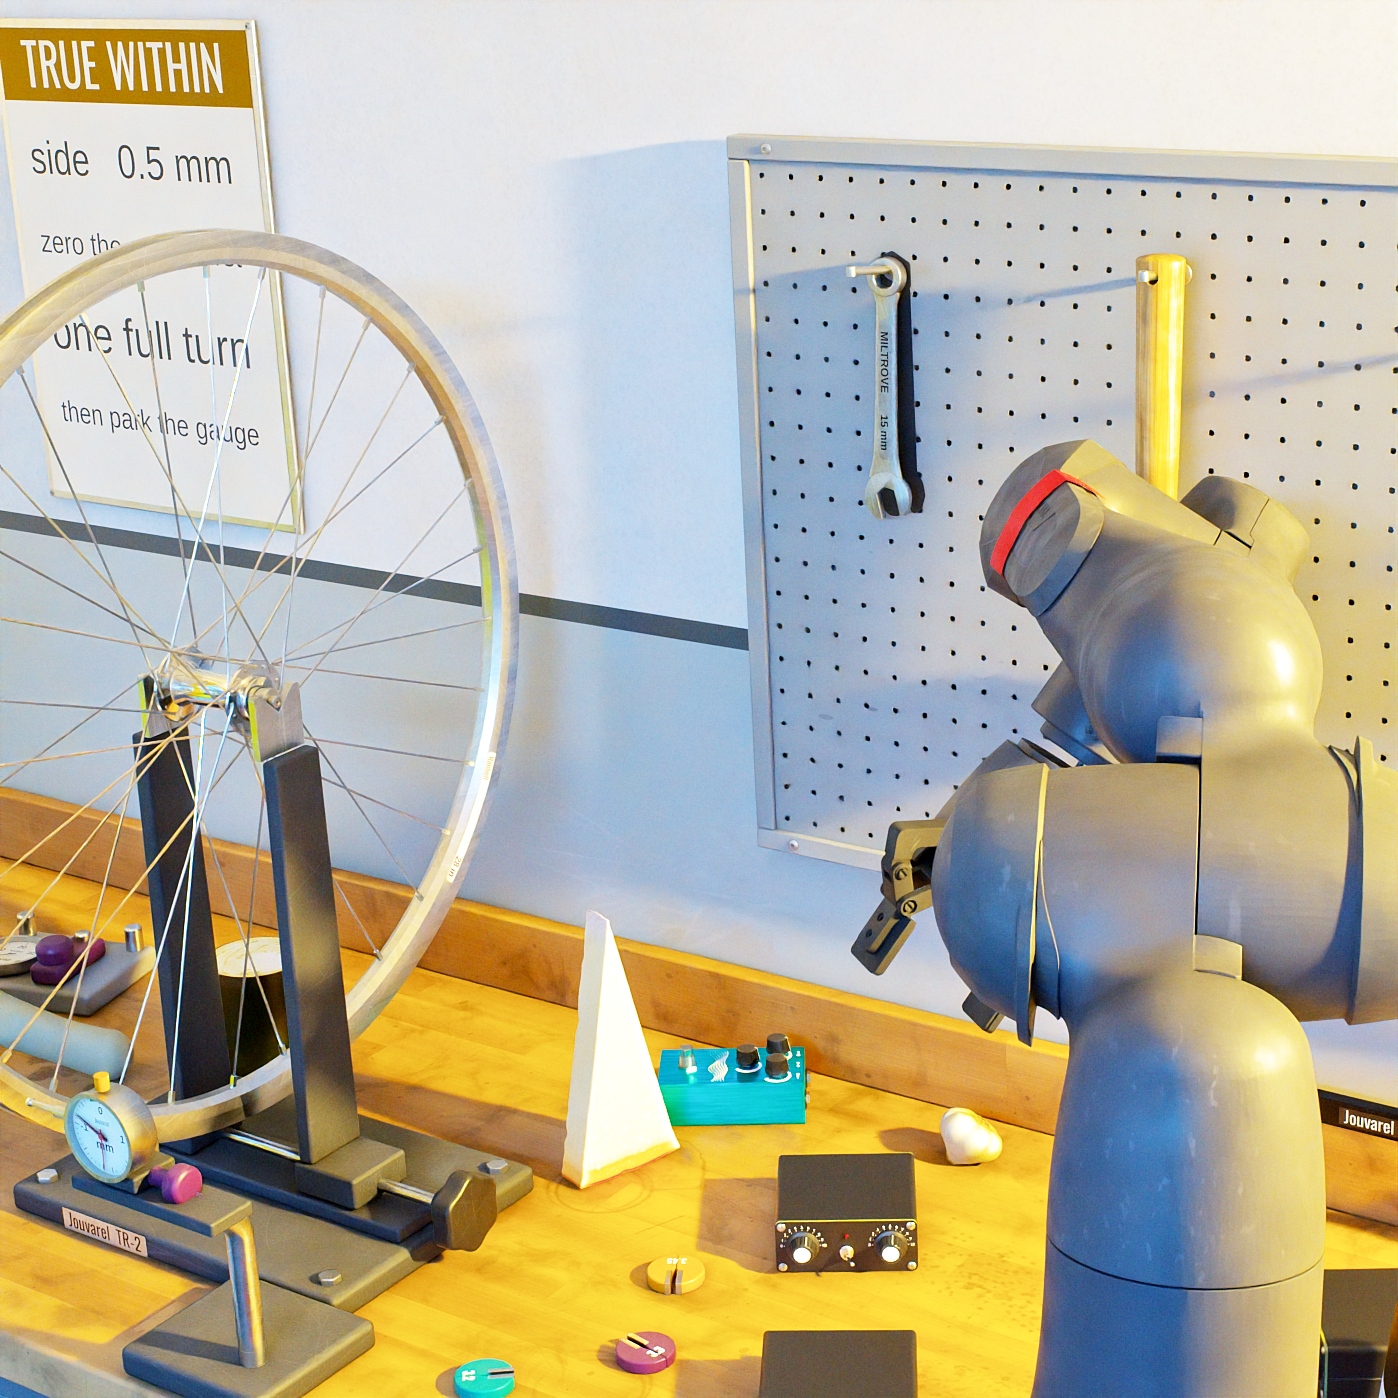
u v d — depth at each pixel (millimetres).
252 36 2209
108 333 2408
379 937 2409
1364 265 1711
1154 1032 1048
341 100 2185
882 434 1937
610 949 1960
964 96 1859
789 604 2049
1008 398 1888
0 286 2488
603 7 2011
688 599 2124
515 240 2122
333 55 2176
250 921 1919
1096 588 1296
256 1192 1967
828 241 1937
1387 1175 1882
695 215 2017
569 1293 1862
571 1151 2004
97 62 2320
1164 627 1165
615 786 2224
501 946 2323
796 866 2138
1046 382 1867
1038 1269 1861
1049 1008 1125
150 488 2434
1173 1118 1038
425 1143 2033
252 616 2418
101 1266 1927
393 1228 1892
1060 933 1106
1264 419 1780
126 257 1738
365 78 2164
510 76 2079
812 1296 1842
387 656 2334
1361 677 1793
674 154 2012
